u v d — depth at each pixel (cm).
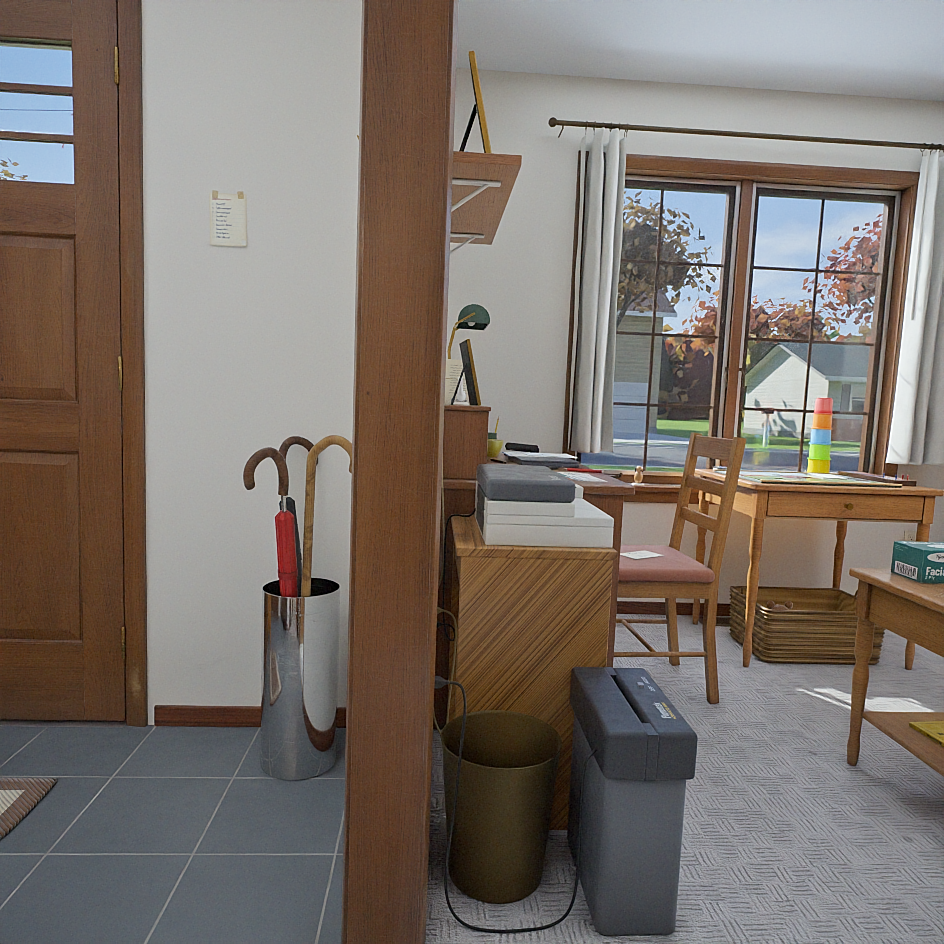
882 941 129.2
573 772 151.1
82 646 198.6
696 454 253.5
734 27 261.8
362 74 105.6
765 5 247.0
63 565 196.1
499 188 136.4
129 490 193.7
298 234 190.2
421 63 105.3
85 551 195.8
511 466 186.4
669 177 318.3
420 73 105.4
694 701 233.5
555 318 315.4
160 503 195.6
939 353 311.8
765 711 227.8
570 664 155.2
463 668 153.9
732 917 133.8
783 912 135.7
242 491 196.6
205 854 146.0
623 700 136.6
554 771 136.4
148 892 134.3
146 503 195.4
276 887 137.1
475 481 197.7
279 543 165.9
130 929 124.9
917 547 179.3
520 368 316.8
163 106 184.8
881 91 308.0
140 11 181.3
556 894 138.2
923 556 176.5
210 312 191.0
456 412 198.2
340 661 203.4
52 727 198.1
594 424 303.4
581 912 133.5
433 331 109.5
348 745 116.4
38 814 157.4
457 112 303.6
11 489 193.1
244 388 193.6
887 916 135.7
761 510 259.7
